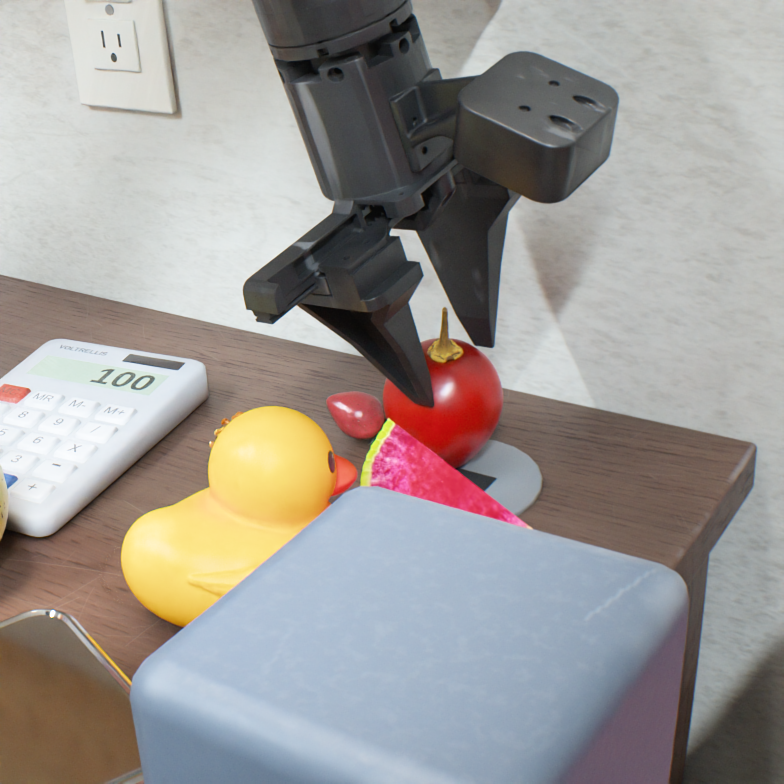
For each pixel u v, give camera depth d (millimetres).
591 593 88
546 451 599
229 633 92
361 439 638
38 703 443
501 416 634
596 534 533
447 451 571
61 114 817
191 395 684
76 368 714
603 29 561
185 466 641
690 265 571
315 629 90
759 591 597
